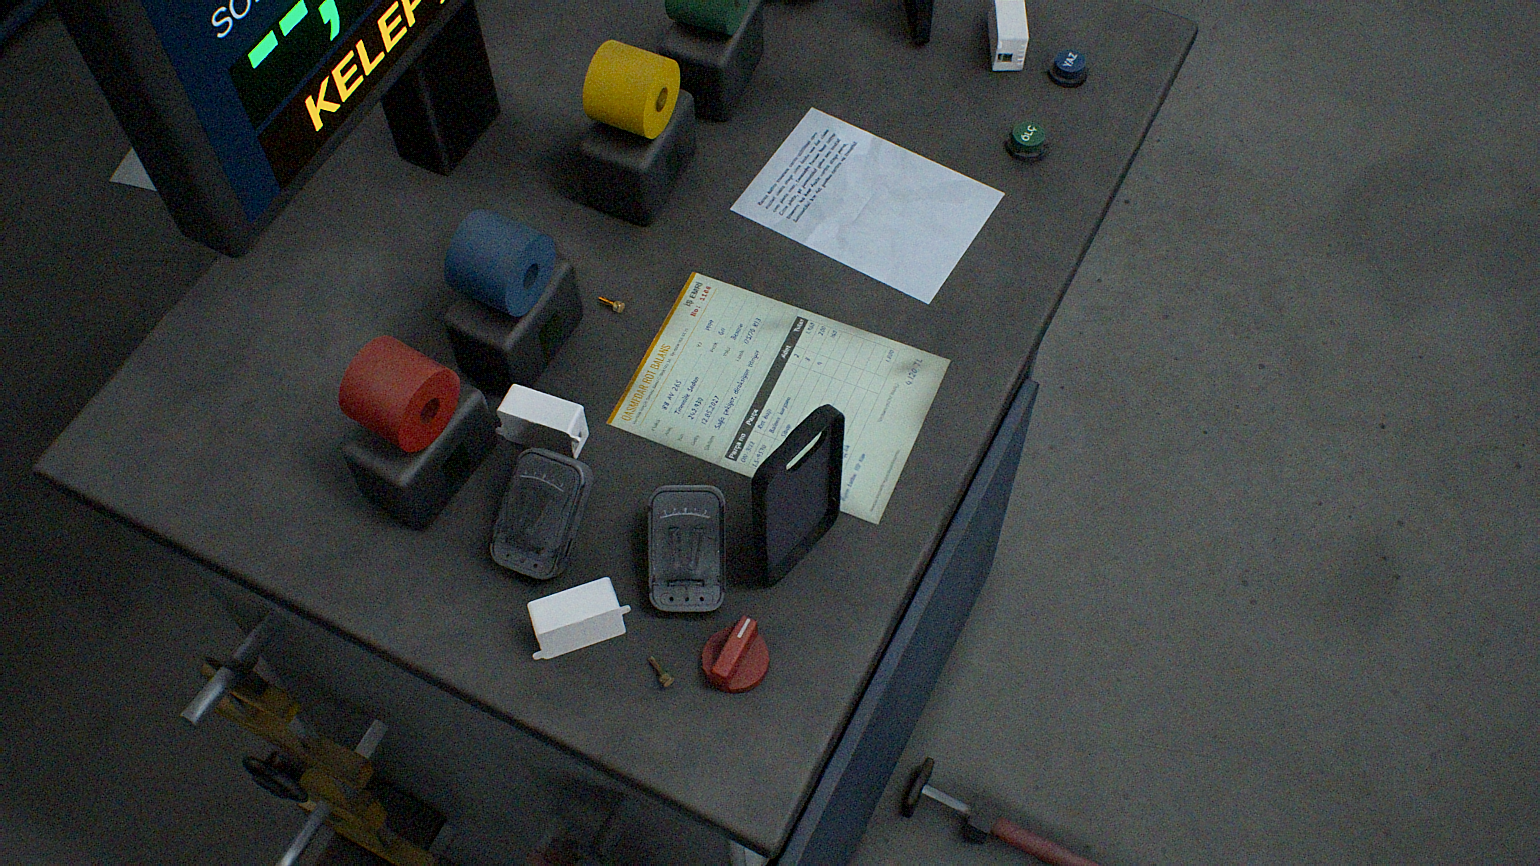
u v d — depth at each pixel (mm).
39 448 2260
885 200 1172
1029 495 2198
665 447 1057
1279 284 2392
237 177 887
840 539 1018
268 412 1077
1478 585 2114
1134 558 2142
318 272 1142
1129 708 2025
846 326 1109
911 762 1990
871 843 1934
